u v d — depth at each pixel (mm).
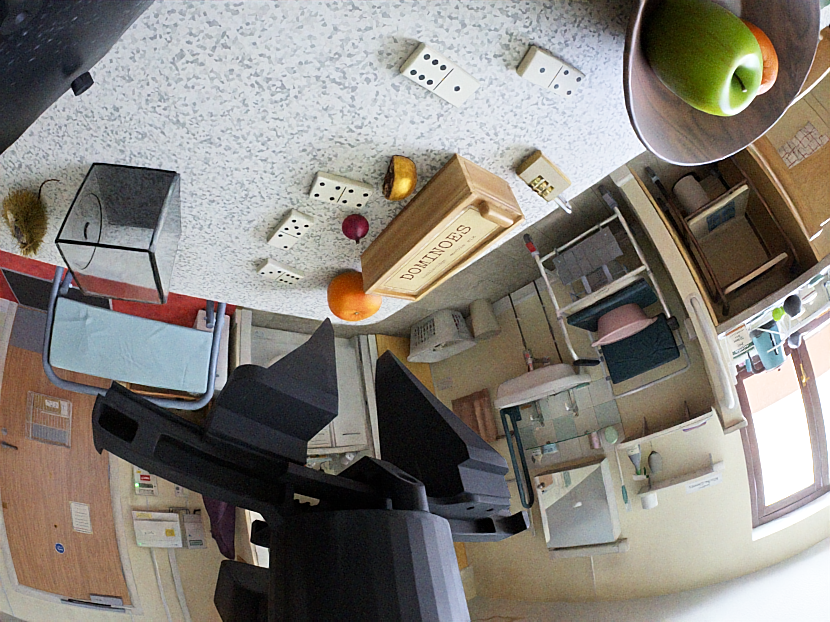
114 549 1071
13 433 893
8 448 812
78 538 920
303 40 147
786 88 111
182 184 214
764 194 898
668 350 1422
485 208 236
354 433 2180
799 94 225
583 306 1433
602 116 222
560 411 1926
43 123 113
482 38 162
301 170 235
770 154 290
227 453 76
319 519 69
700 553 958
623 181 1279
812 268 614
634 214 1522
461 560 2031
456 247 291
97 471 1281
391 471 90
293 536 67
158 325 598
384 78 180
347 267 367
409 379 149
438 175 260
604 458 1605
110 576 925
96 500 1172
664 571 1068
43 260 220
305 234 303
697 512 1089
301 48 151
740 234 1248
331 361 110
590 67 181
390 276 316
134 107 144
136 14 61
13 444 859
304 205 269
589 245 1464
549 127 231
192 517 1552
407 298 356
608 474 1542
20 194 133
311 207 273
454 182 242
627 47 111
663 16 108
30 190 148
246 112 179
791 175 265
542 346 2140
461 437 116
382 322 2460
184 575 1301
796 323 918
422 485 85
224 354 1759
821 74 163
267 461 80
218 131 185
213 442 73
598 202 1545
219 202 242
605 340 1547
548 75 179
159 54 123
